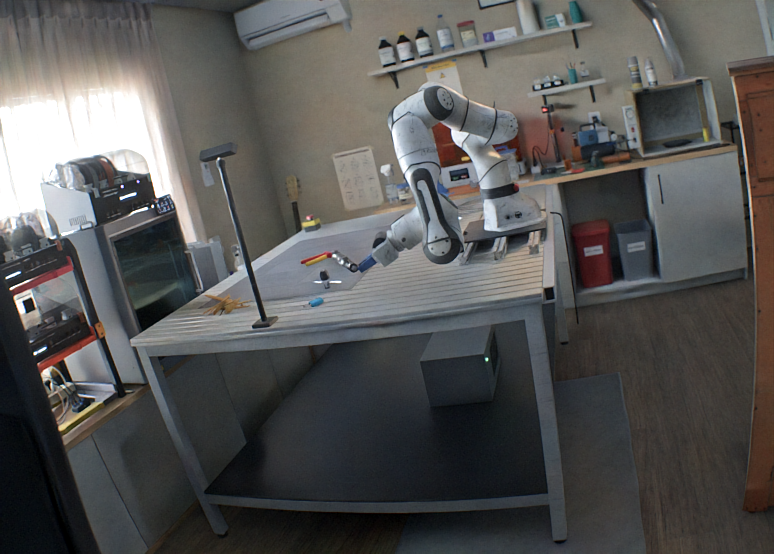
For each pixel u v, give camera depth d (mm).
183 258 2403
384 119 4017
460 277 1656
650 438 1880
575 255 3776
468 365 2097
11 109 2160
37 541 726
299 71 4141
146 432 2029
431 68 3826
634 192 3549
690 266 2986
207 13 3886
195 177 3523
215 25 3965
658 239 3041
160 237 2459
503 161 1922
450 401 2152
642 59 3346
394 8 3810
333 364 2844
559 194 3185
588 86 3510
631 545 1388
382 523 1863
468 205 2692
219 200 3724
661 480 1628
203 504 1909
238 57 4203
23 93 2235
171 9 3497
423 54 3684
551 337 2498
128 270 2573
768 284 1138
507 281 1520
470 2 3635
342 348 3031
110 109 2786
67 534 742
